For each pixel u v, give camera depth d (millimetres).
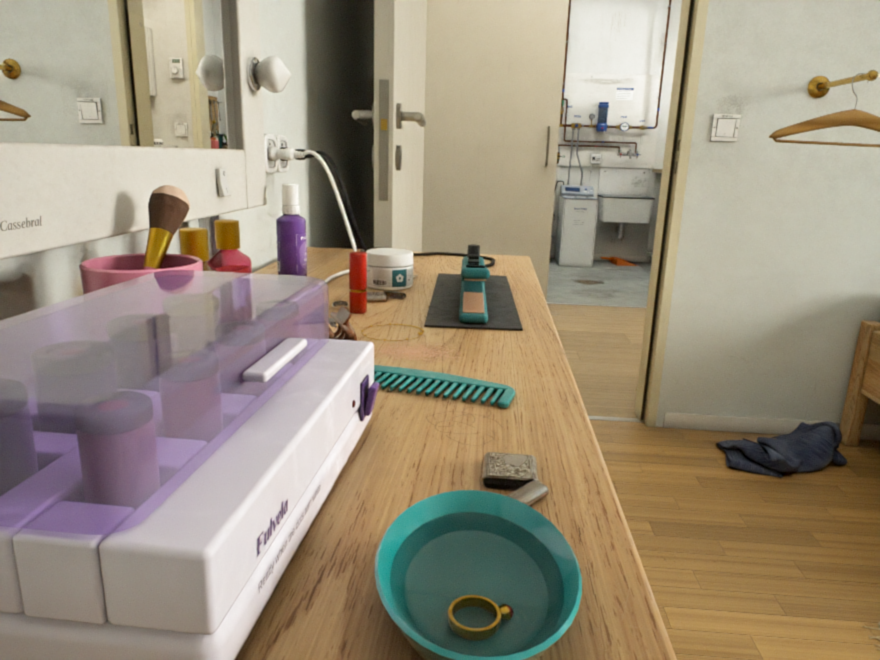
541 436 444
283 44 1163
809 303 2203
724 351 2269
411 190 1753
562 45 3811
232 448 273
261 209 1093
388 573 267
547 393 525
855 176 2087
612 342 3438
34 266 553
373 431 443
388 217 1342
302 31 1271
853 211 2115
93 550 207
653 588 1462
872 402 2274
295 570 294
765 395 2298
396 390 522
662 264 2242
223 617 216
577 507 354
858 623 1370
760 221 2147
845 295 2187
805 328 2226
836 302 2195
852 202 2109
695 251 2189
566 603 251
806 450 2070
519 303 848
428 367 581
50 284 574
